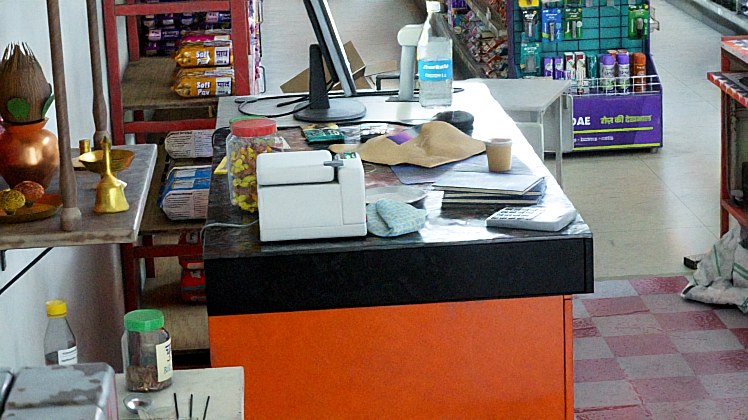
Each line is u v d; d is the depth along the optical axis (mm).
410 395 3298
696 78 9794
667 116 8833
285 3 13479
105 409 389
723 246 6063
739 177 6199
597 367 5318
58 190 2585
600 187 7475
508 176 3557
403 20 12366
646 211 7061
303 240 3276
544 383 3309
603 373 5265
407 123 4246
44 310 3286
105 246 4500
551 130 6269
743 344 5462
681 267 6290
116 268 4765
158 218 5043
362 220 3261
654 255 6452
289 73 10485
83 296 3940
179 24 5665
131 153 2592
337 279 3234
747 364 5286
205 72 4945
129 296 4943
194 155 5224
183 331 5171
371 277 3238
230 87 4880
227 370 3005
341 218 3258
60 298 3532
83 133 4130
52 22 2293
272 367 3267
